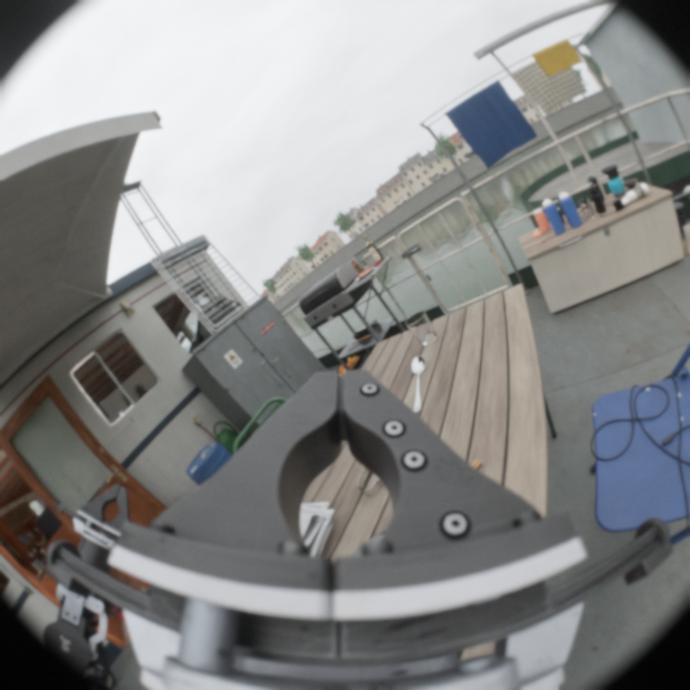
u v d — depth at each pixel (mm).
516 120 1208
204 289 2753
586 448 756
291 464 65
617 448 377
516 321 601
